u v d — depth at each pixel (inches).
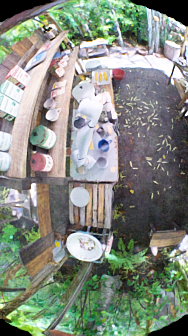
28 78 14.43
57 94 26.15
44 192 35.42
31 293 16.40
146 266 56.44
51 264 29.33
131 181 69.13
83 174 45.25
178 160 59.75
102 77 44.70
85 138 24.44
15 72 10.94
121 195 70.65
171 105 60.59
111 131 41.26
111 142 42.53
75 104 47.94
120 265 63.04
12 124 14.78
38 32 11.85
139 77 67.97
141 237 64.40
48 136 22.16
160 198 62.76
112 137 42.49
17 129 14.16
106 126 43.34
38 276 23.59
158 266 52.95
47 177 27.52
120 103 72.81
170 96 60.31
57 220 83.66
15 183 13.58
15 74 11.20
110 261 60.83
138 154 68.53
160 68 60.67
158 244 46.08
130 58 69.71
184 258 46.14
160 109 63.70
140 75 67.60
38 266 25.57
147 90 66.34
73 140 47.25
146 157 66.84
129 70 70.52
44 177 26.72
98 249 41.57
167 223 59.52
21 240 90.49
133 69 69.34
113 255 67.11
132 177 69.15
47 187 37.17
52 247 35.79
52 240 36.64
